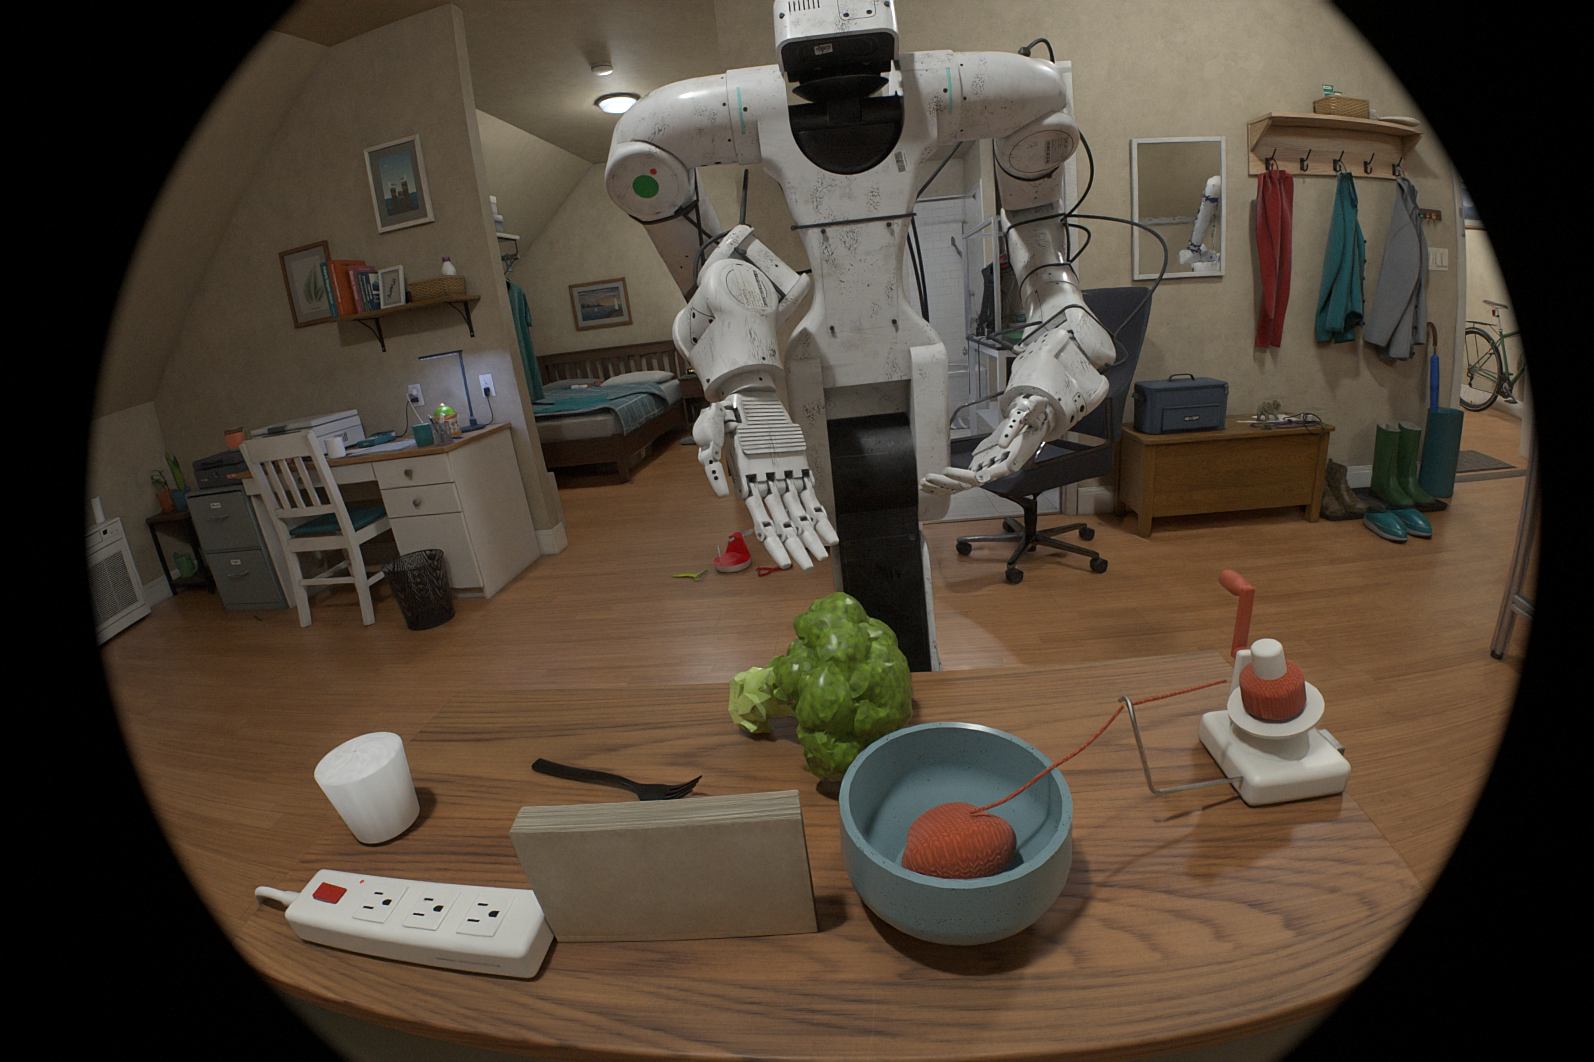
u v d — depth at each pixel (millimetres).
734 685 581
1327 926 326
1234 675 490
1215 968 322
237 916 1176
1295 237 2659
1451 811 1115
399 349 3115
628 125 659
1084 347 737
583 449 4757
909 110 644
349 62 2659
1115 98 2546
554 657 2308
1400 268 2519
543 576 3107
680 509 3969
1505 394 3879
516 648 2403
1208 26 2405
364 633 2651
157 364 3140
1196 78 2485
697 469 4979
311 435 2467
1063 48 2498
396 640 2558
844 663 481
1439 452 2727
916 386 756
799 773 534
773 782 527
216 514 2857
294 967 357
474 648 2433
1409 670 1620
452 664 2321
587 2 2845
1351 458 2961
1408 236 2458
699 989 355
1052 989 330
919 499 809
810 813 489
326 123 2761
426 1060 358
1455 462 2707
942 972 351
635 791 523
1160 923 358
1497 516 2469
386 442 3047
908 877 330
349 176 2844
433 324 3063
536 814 368
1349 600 2039
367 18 2475
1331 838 388
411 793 501
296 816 1538
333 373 3179
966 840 377
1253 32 2388
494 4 2679
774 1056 312
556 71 3643
